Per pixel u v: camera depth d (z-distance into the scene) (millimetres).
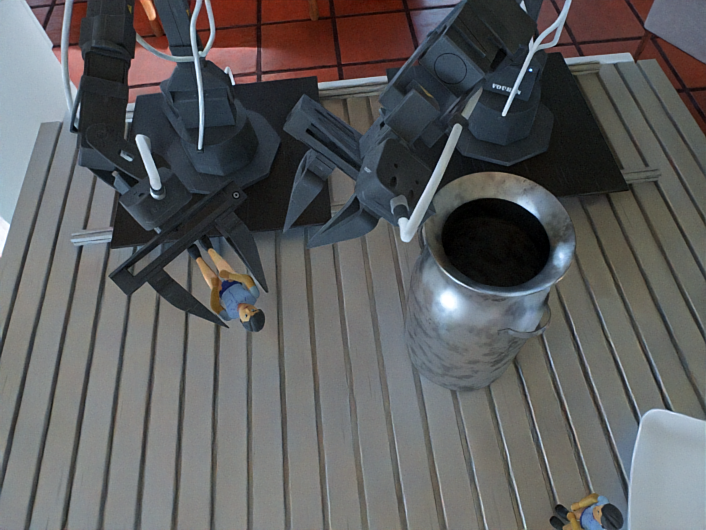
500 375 701
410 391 718
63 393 732
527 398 711
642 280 796
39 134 1010
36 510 651
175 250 477
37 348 770
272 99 999
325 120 404
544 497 641
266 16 2387
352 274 819
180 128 852
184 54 739
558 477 653
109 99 468
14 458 686
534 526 625
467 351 573
